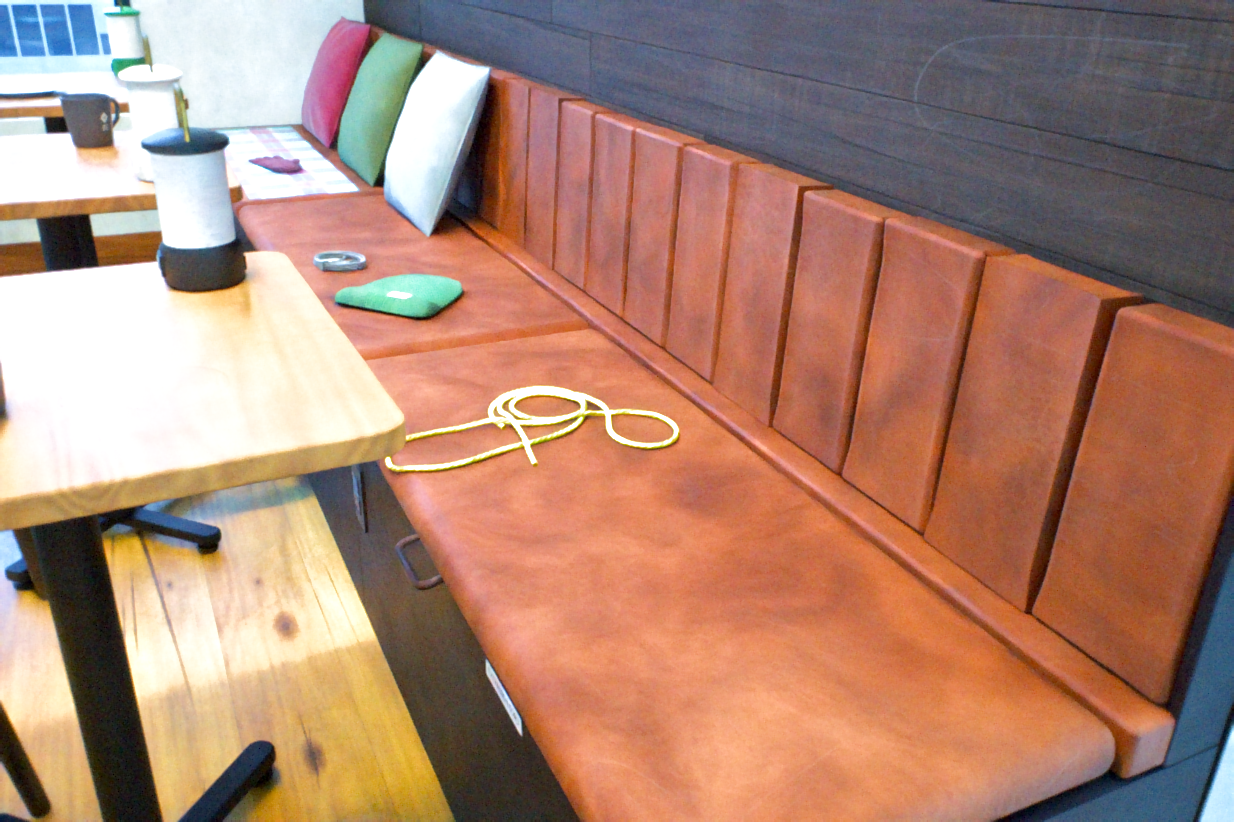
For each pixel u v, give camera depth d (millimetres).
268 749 1513
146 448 851
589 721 925
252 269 1298
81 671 1139
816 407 1385
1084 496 1009
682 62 1732
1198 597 919
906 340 1208
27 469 814
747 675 988
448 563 1171
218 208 1193
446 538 1203
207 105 3547
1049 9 1056
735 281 1530
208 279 1207
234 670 1742
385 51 2826
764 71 1524
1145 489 943
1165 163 969
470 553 1169
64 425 886
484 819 1291
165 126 1684
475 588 1114
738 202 1496
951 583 1143
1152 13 955
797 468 1382
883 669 1000
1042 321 1030
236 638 1821
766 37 1505
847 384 1318
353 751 1578
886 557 1184
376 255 2218
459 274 2110
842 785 862
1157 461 929
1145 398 934
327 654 1787
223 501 2250
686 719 930
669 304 1733
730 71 1606
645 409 1534
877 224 1229
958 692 972
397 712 1659
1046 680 995
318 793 1500
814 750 899
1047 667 1021
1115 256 1034
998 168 1152
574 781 878
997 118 1141
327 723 1632
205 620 1865
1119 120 1004
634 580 1128
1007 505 1099
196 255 1191
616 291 1901
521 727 1064
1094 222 1050
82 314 1136
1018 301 1056
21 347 1044
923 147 1253
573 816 957
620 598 1097
